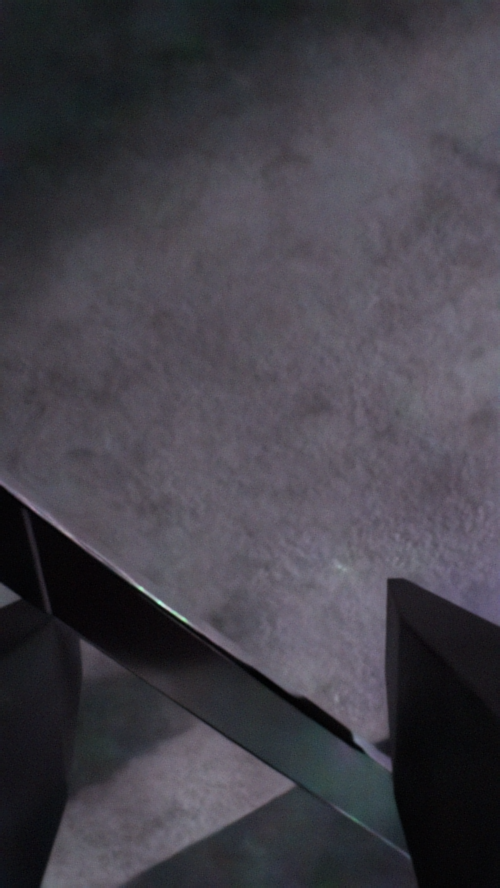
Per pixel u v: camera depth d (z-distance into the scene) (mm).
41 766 128
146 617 131
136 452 145
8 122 126
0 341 137
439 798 119
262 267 135
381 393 143
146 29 123
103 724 163
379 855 177
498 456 148
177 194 131
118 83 125
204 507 149
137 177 130
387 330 140
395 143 130
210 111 127
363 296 138
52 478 146
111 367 140
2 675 117
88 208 131
